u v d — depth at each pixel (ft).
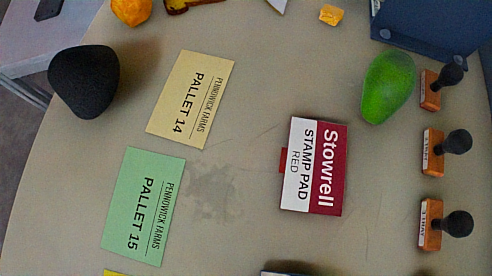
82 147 0.996
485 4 0.831
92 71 0.865
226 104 1.066
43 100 1.936
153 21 1.209
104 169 0.969
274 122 1.044
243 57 1.140
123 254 0.863
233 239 0.899
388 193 0.956
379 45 1.188
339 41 1.185
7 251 0.834
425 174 0.981
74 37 1.422
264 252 0.886
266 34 1.185
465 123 1.063
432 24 1.064
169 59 1.134
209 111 1.049
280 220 0.923
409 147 1.019
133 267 0.854
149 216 0.913
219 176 0.972
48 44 1.410
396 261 0.868
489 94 1.105
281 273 0.820
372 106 0.952
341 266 0.868
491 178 0.972
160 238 0.888
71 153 0.986
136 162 0.977
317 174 0.931
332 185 0.918
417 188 0.961
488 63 1.125
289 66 1.130
